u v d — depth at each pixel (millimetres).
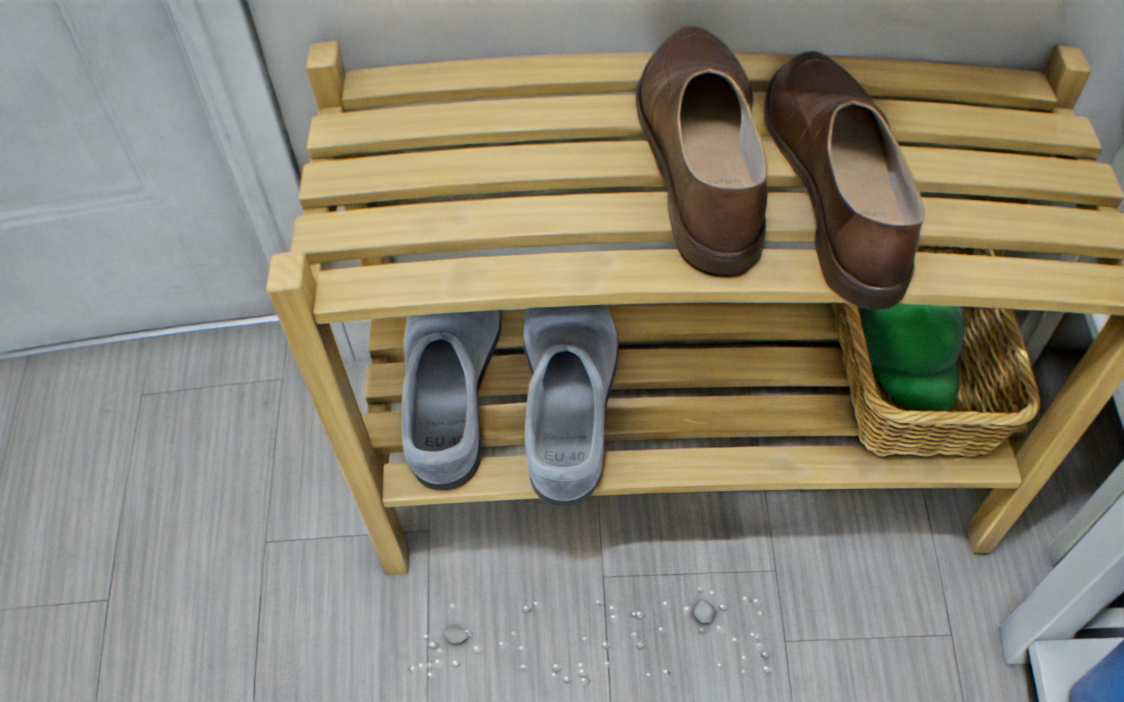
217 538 1033
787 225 648
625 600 1004
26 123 803
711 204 577
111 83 775
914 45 724
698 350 923
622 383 913
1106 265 681
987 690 970
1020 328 1072
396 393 911
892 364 885
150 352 1119
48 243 957
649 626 994
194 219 958
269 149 794
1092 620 918
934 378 887
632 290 629
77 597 1014
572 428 881
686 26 713
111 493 1055
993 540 988
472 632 994
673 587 1008
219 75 709
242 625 1000
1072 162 678
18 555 1033
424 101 711
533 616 999
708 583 1009
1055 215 657
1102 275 639
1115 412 1080
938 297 632
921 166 671
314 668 984
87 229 947
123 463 1068
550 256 639
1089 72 680
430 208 656
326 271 639
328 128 689
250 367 1106
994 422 798
